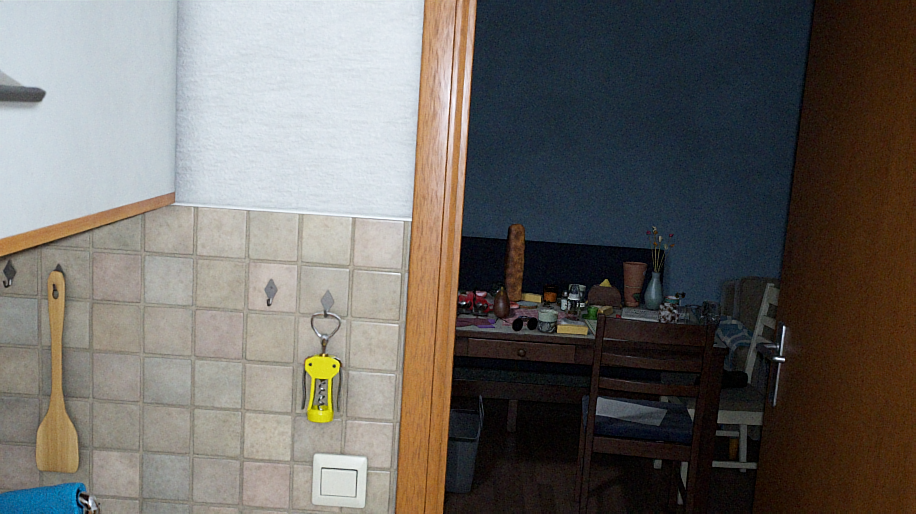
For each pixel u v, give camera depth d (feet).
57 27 2.971
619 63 15.994
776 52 15.905
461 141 4.190
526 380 14.857
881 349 5.711
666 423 11.304
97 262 4.331
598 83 16.057
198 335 4.376
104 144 3.410
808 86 7.294
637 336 10.560
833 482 6.297
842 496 6.137
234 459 4.478
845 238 6.374
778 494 7.346
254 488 4.494
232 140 4.242
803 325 7.053
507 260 13.342
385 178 4.255
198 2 4.146
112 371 4.415
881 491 5.582
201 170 4.268
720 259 16.508
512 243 13.280
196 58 4.186
